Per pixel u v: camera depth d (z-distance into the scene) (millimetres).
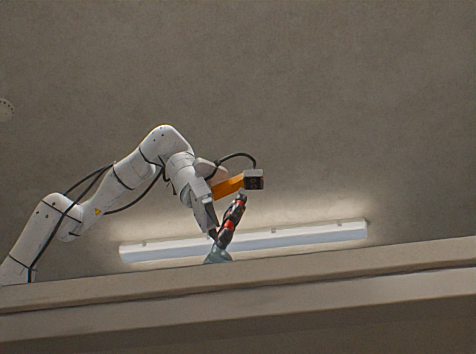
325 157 3206
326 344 954
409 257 840
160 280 866
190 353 960
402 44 2777
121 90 2897
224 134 3087
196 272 867
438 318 917
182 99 2940
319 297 831
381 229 3581
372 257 847
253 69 2841
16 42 2716
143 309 852
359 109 3008
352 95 2953
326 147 3161
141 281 868
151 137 1635
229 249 3518
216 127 3057
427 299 811
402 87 2930
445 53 2814
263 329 845
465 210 3496
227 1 2616
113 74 2838
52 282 886
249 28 2702
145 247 3539
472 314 912
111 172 1662
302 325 842
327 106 2991
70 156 3153
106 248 3623
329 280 845
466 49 2803
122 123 3024
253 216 3480
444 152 3206
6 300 876
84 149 3126
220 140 3112
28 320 864
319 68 2848
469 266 832
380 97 2965
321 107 2994
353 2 2635
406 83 2916
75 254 3650
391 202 3437
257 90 2918
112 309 858
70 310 866
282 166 3238
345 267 842
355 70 2860
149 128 3049
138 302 860
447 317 915
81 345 858
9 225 3473
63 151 3130
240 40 2740
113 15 2644
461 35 2755
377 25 2710
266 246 3510
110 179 1659
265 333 852
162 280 865
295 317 829
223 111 2994
